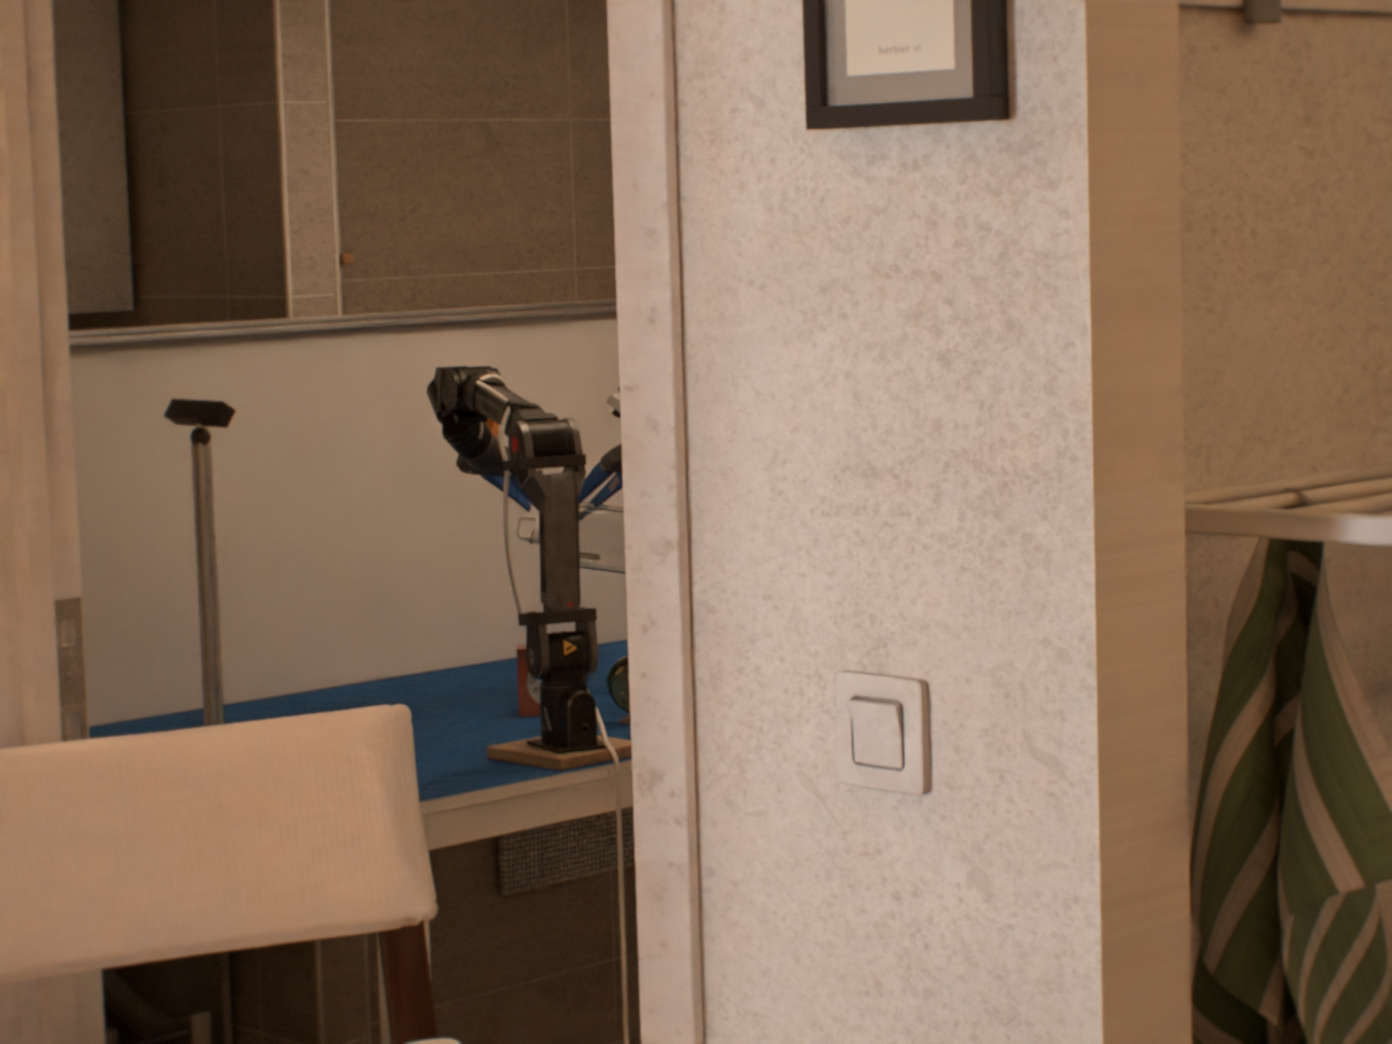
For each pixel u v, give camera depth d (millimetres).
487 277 6054
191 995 5087
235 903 2739
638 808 2366
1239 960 2303
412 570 4905
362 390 4816
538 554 5087
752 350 2248
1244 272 2567
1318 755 2216
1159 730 2101
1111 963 2077
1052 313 2046
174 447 4580
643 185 2296
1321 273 2646
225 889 2738
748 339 2250
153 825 2726
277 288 4791
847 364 2182
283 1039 4972
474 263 6029
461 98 5983
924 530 2145
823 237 2187
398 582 4887
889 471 2164
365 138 5822
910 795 2179
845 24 2135
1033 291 2056
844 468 2194
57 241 3076
